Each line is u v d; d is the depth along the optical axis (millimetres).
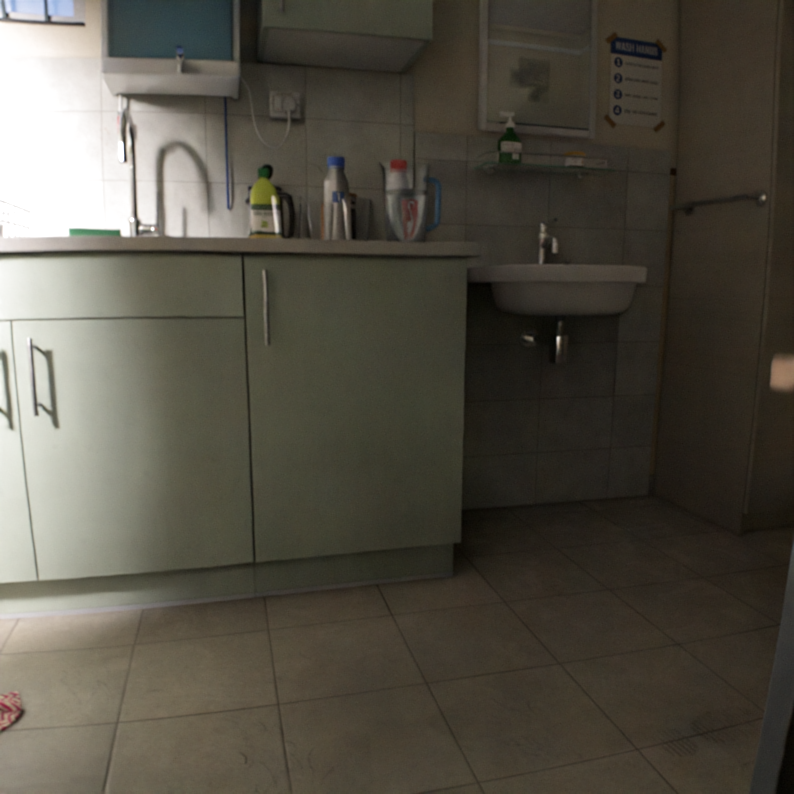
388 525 1744
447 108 2177
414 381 1690
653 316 2496
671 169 2416
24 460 1503
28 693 1302
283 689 1353
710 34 2171
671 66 2343
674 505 2516
